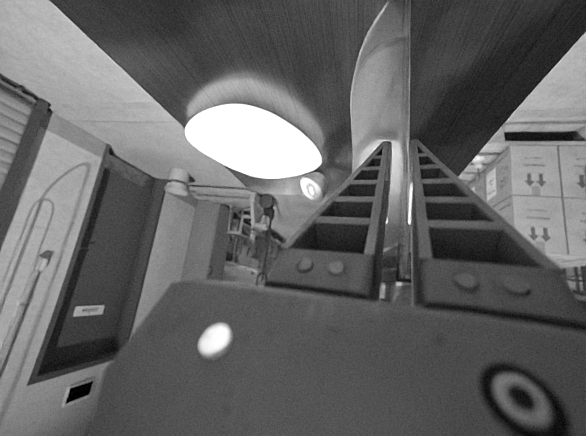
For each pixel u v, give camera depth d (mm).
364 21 216
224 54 268
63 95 2117
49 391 2534
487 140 342
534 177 1600
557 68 1310
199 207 4398
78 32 1506
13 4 1417
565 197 1549
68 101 2188
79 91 2031
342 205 97
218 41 254
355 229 84
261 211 3877
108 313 3186
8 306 2203
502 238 69
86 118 2407
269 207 3780
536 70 239
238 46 256
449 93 276
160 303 59
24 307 2272
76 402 2773
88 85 1943
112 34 266
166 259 3834
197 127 373
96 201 2952
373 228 78
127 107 2137
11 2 1409
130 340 53
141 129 2451
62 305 2708
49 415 2558
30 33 1578
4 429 2269
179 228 4061
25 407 2380
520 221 1559
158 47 272
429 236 71
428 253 65
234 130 390
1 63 1878
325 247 91
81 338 2912
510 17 201
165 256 3810
